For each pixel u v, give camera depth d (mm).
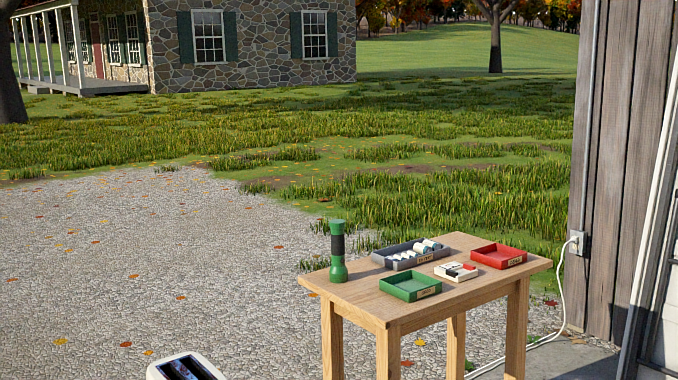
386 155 7838
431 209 5258
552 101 13799
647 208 2412
